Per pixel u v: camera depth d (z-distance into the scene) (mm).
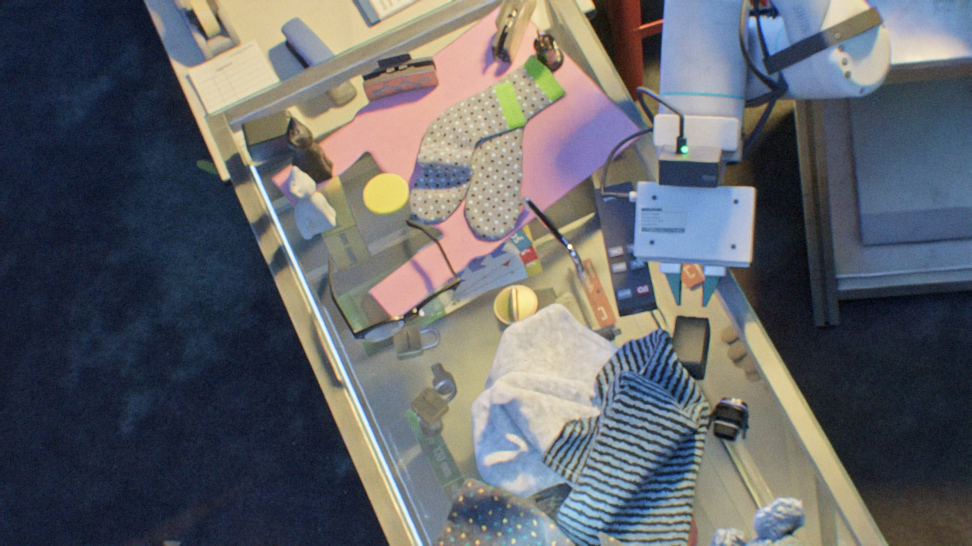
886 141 3433
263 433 3666
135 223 3913
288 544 3561
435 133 2735
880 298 3583
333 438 3638
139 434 3707
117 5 4158
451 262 2653
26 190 3990
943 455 3435
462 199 2684
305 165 2705
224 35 3091
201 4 3062
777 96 2480
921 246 3448
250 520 3593
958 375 3495
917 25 2912
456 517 2477
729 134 2442
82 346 3810
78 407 3753
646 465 2426
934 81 3470
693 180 2380
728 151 2474
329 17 3102
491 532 2465
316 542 3554
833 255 3349
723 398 2479
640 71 3780
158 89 4046
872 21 2426
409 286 2648
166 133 3995
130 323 3815
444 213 2678
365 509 3566
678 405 2456
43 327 3843
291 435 3655
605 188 2641
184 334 3785
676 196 2491
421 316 2609
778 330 3588
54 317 3849
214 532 3595
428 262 2659
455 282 2591
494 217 2663
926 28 2907
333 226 2702
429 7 3079
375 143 2755
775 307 3609
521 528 2454
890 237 3441
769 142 3761
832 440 3480
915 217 3385
